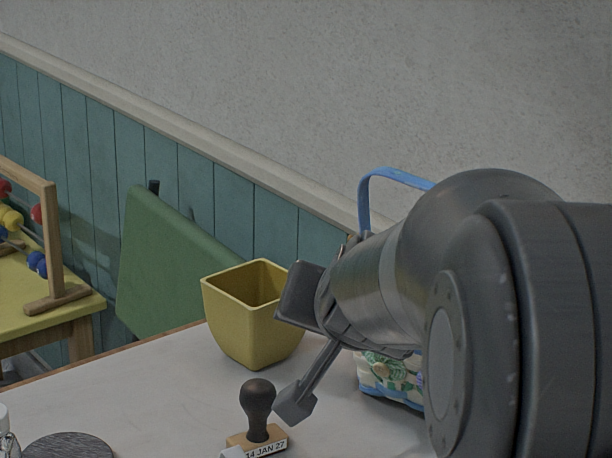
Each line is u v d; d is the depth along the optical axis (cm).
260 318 106.9
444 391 32.3
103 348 230.9
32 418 105.4
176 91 174.5
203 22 161.5
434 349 33.7
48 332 214.2
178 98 174.7
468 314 30.5
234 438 99.5
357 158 141.4
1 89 236.2
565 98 108.8
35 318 207.6
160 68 176.5
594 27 102.4
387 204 139.3
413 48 125.7
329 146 145.6
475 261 30.6
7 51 224.0
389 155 135.8
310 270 83.3
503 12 111.9
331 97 141.8
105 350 230.4
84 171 211.9
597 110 105.8
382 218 139.8
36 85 219.2
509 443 29.0
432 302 34.2
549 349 28.0
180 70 171.5
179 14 166.4
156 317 173.3
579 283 28.5
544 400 28.1
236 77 158.9
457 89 121.9
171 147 180.2
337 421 105.0
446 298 32.2
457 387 30.8
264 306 106.4
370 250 57.9
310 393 81.2
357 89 136.8
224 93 162.9
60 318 209.5
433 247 40.7
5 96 235.3
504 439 29.0
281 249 162.1
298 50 144.4
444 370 32.3
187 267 162.3
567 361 28.0
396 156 134.8
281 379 111.4
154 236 170.1
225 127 165.7
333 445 101.6
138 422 104.9
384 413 106.1
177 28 168.2
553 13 106.2
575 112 108.3
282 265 163.3
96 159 205.7
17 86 228.0
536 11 108.0
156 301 172.5
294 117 150.1
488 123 119.5
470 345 30.2
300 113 148.6
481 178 43.3
